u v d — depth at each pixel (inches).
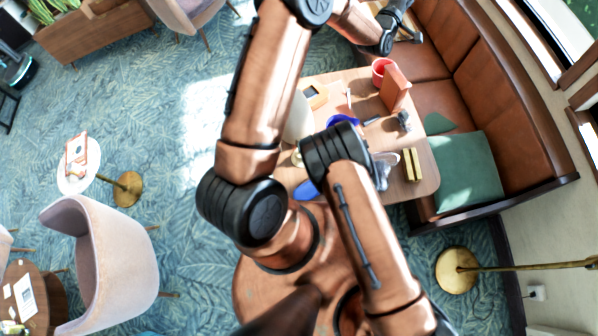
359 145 14.55
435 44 57.53
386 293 11.85
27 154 87.48
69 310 63.36
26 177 83.24
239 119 13.53
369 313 12.33
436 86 55.52
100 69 96.93
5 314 47.59
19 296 48.77
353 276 18.84
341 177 14.30
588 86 26.19
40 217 43.54
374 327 12.13
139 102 86.30
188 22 76.64
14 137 93.12
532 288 43.22
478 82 46.24
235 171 13.81
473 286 55.86
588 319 28.63
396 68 35.83
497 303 53.42
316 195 37.29
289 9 12.69
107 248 40.30
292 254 18.18
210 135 77.70
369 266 12.30
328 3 13.86
